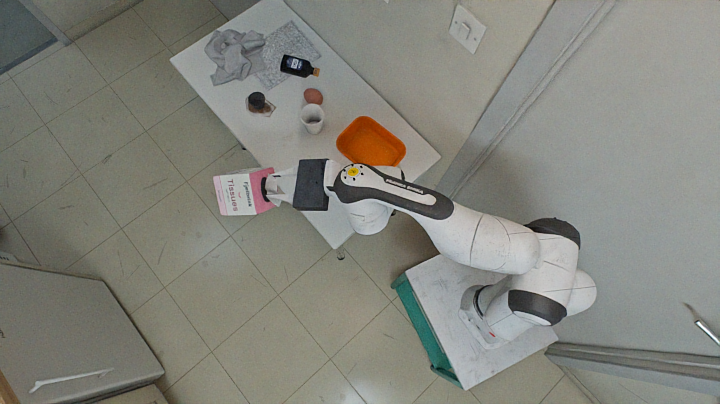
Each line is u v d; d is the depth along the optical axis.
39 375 1.099
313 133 1.336
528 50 0.764
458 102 1.079
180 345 1.814
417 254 1.975
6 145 2.091
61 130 2.127
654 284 1.028
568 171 1.002
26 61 2.252
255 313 1.867
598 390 1.647
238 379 1.778
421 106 1.250
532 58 0.769
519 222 1.362
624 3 0.639
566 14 0.655
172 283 1.898
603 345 1.474
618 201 0.935
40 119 2.143
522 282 0.735
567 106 0.868
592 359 1.493
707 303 0.927
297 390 1.771
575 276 0.779
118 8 2.336
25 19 2.339
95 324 1.527
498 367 1.319
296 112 1.378
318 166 0.983
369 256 1.965
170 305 1.867
